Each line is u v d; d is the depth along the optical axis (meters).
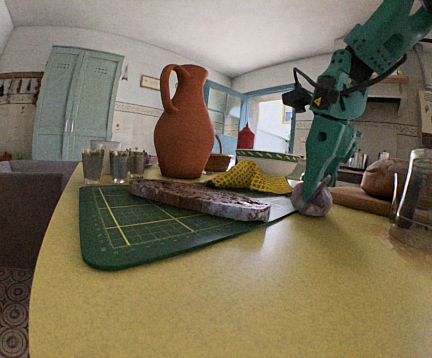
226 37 1.960
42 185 0.467
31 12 0.592
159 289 0.070
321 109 0.148
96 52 1.367
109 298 0.057
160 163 0.433
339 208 0.262
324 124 0.147
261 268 0.095
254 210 0.158
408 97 1.174
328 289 0.074
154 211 0.165
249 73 2.952
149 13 1.436
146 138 2.430
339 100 0.137
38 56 1.125
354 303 0.060
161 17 1.537
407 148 1.279
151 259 0.089
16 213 0.398
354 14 0.970
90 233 0.100
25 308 0.393
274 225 0.170
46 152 1.274
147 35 1.893
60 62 1.139
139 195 0.207
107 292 0.060
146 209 0.168
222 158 0.734
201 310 0.061
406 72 1.110
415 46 0.813
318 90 0.149
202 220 0.157
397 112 1.322
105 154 0.360
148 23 1.628
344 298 0.065
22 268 0.407
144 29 1.746
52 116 1.248
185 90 0.411
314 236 0.145
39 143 1.205
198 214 0.173
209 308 0.063
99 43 1.647
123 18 1.443
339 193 0.291
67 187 0.214
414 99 1.117
